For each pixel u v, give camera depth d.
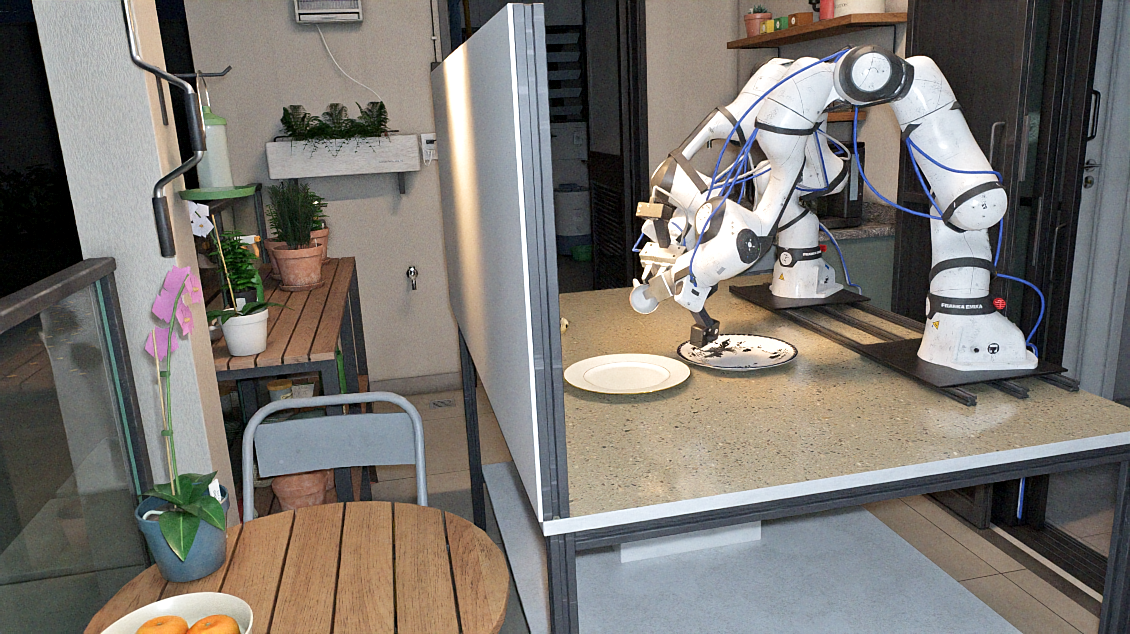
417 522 1.294
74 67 1.592
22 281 8.080
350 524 1.298
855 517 2.225
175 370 1.769
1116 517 1.459
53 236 11.607
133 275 1.705
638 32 3.918
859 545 2.085
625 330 2.136
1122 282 3.194
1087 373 3.363
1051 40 2.225
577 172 8.011
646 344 2.000
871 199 3.041
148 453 1.799
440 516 1.310
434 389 4.105
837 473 1.262
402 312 3.989
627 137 4.188
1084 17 2.184
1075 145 2.253
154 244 1.700
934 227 1.678
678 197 1.894
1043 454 1.335
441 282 3.996
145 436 1.789
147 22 1.675
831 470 1.273
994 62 2.342
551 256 1.066
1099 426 1.390
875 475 1.267
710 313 2.269
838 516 2.235
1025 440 1.349
